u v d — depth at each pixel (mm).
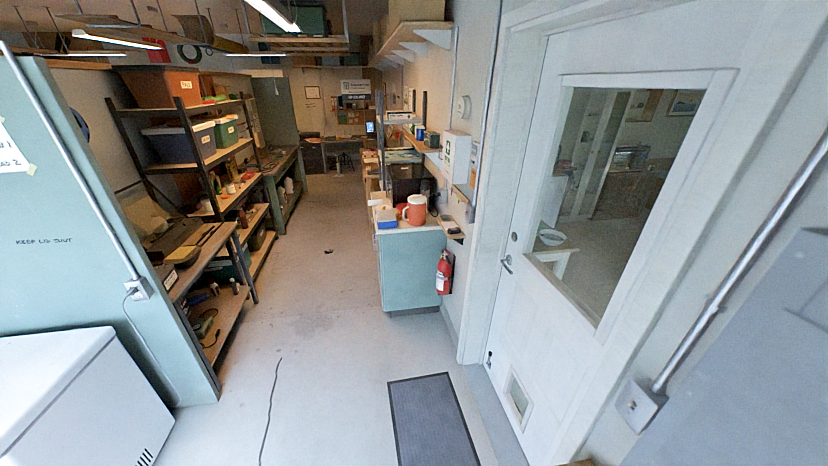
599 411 767
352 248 3460
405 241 2082
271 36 2678
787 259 343
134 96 1886
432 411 1738
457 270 1958
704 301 522
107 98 1777
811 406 329
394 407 1762
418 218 2026
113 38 2956
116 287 1321
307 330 2321
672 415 491
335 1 3320
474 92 1458
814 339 323
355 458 1528
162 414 1570
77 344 1211
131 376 1390
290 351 2141
